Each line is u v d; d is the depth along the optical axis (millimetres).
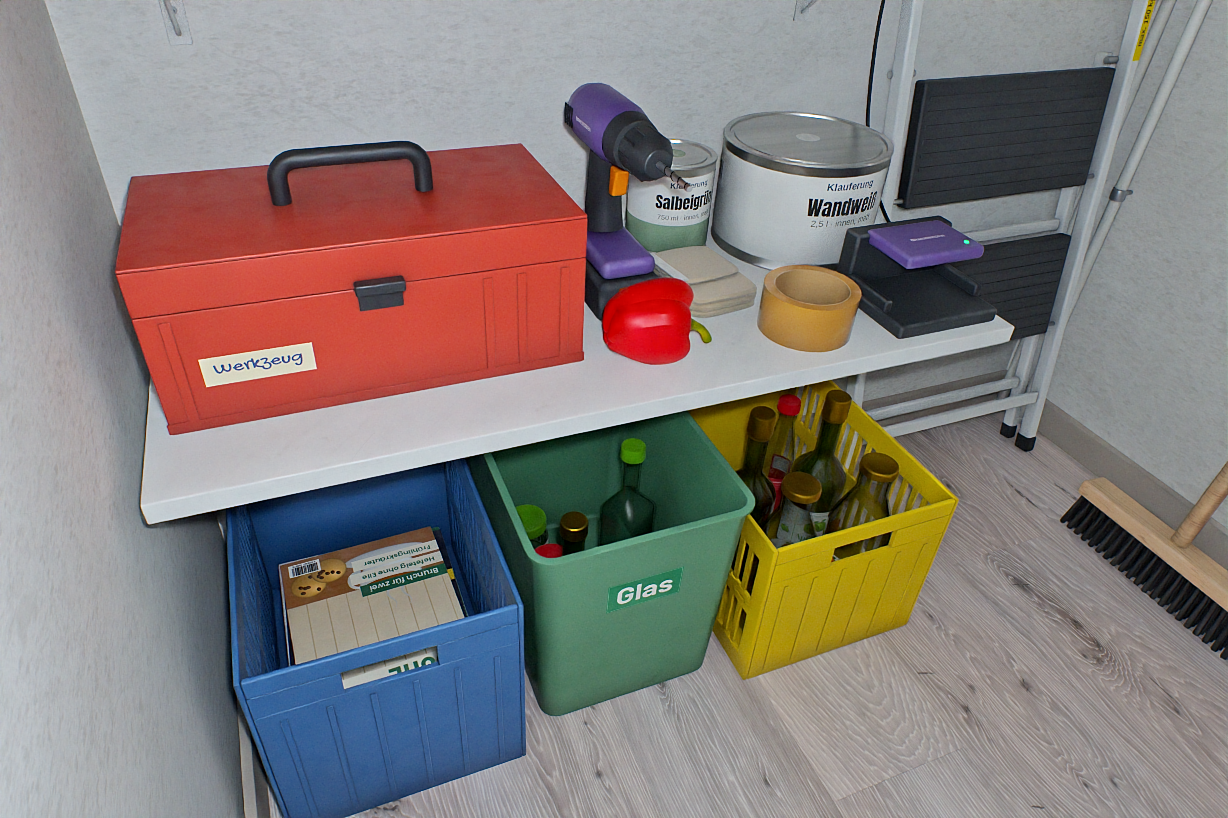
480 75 881
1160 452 1309
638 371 767
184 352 623
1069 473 1413
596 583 847
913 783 942
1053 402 1482
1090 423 1419
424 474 1106
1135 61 1147
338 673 744
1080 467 1428
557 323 740
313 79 821
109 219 789
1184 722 1024
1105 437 1397
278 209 668
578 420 709
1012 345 1533
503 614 784
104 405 634
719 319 854
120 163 799
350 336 669
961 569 1218
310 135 851
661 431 1068
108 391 654
